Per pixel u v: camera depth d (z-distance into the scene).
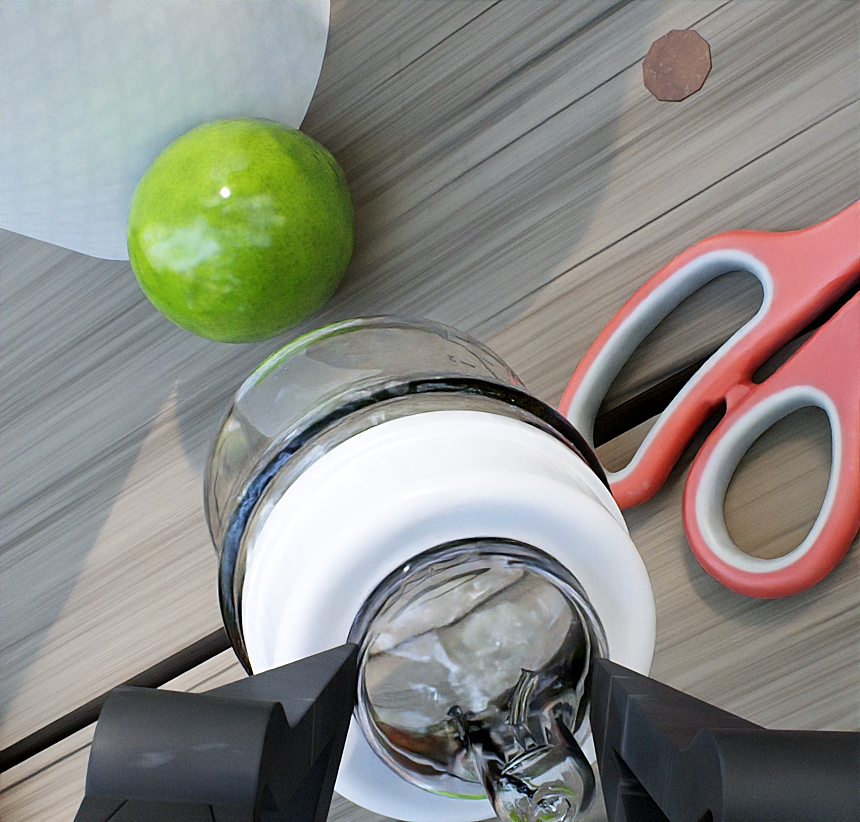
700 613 0.394
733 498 0.393
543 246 0.427
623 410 0.415
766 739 0.204
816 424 0.385
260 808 0.202
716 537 0.383
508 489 0.277
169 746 0.199
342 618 0.280
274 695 0.235
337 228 0.425
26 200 0.441
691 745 0.213
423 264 0.445
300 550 0.282
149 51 0.420
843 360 0.373
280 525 0.290
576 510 0.281
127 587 0.482
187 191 0.412
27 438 0.509
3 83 0.396
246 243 0.410
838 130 0.391
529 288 0.428
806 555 0.371
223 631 0.467
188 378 0.481
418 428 0.290
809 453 0.385
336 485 0.287
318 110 0.469
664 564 0.400
